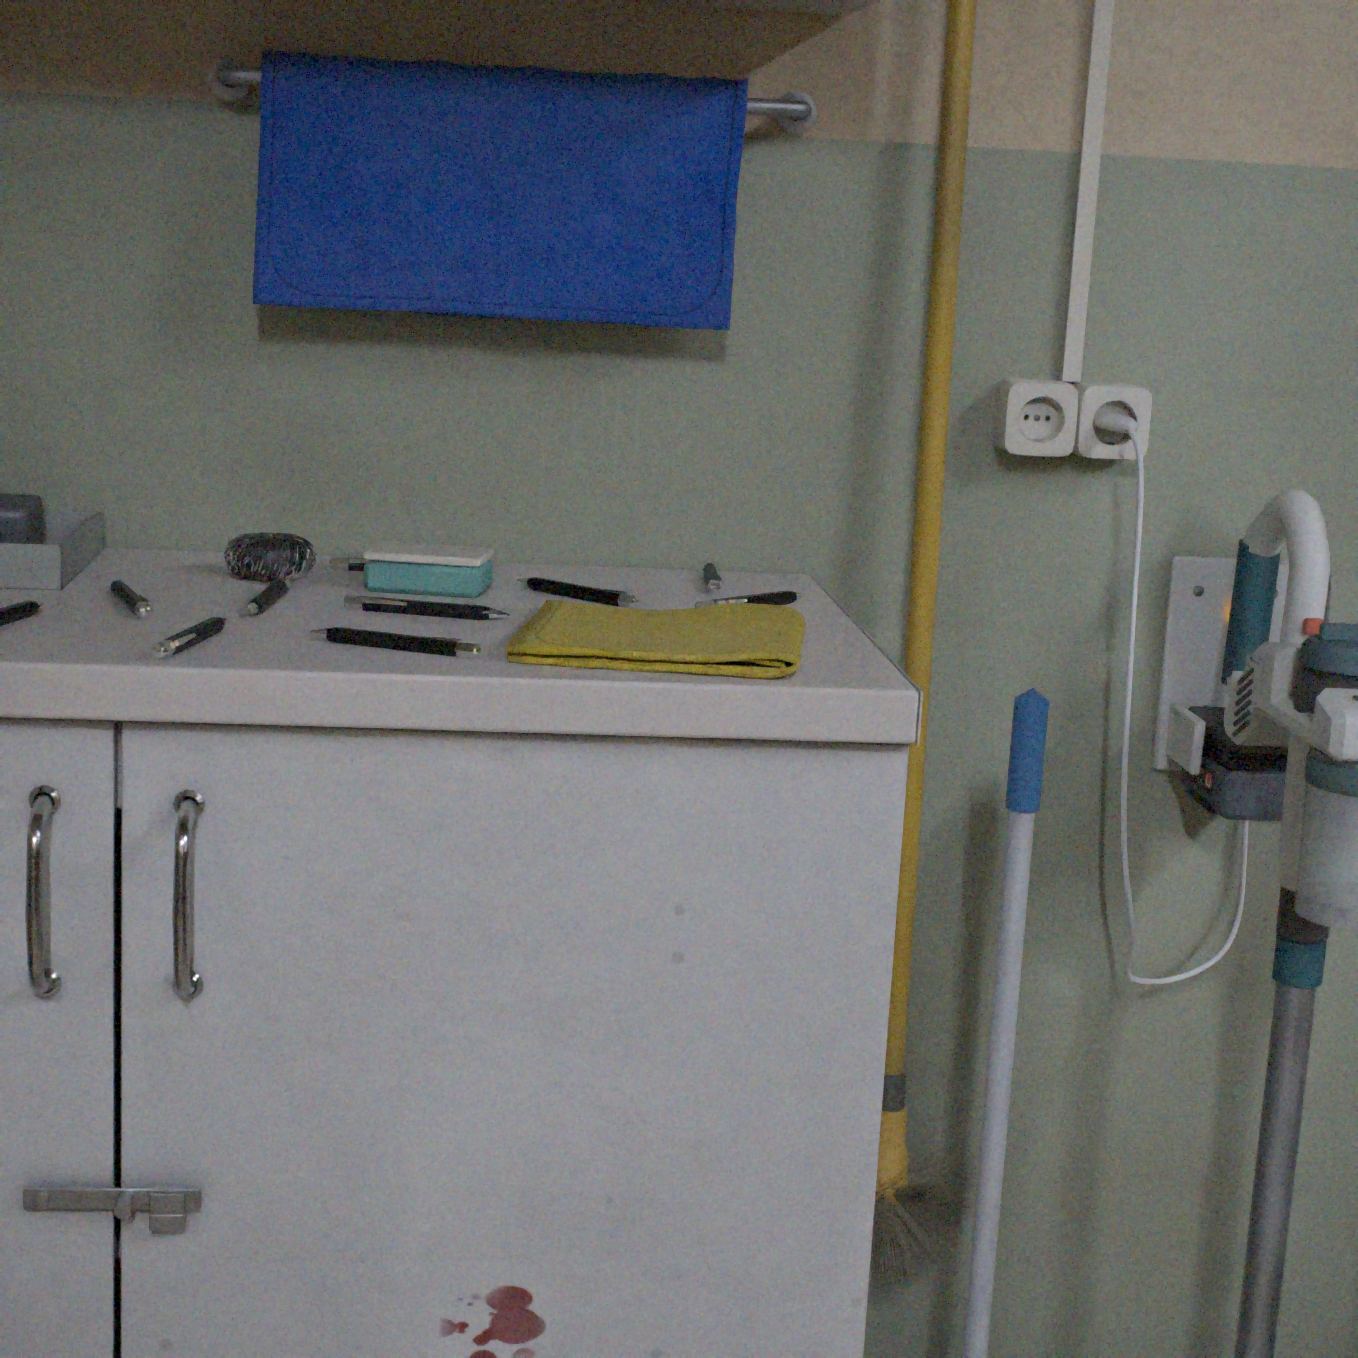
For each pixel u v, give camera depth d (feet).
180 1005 5.035
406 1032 5.099
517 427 6.420
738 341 6.429
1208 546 6.690
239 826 4.962
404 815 4.992
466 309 6.096
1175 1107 7.063
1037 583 6.663
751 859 5.091
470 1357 5.280
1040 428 6.467
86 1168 5.094
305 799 4.963
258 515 6.403
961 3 6.123
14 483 6.319
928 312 6.291
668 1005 5.145
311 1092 5.107
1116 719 6.776
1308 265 6.540
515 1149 5.183
